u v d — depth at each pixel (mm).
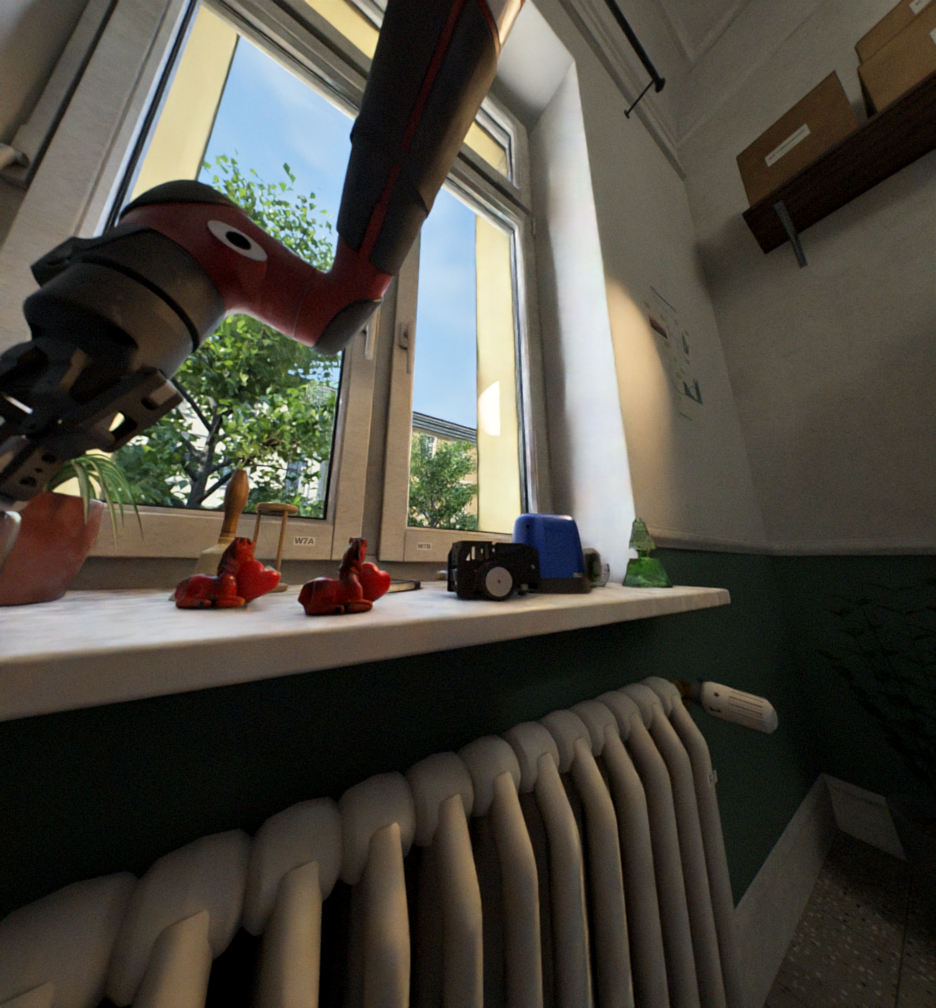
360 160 260
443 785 258
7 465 154
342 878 211
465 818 250
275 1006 161
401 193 270
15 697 134
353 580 261
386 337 721
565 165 1092
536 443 907
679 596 471
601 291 882
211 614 239
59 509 283
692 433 1017
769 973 620
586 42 1243
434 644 242
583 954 252
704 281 1516
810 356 1187
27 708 135
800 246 1249
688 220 1589
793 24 1363
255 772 273
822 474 1121
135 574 422
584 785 316
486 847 275
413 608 286
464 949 207
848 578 1040
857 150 1004
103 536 398
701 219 1598
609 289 887
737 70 1519
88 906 159
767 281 1330
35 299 182
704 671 745
